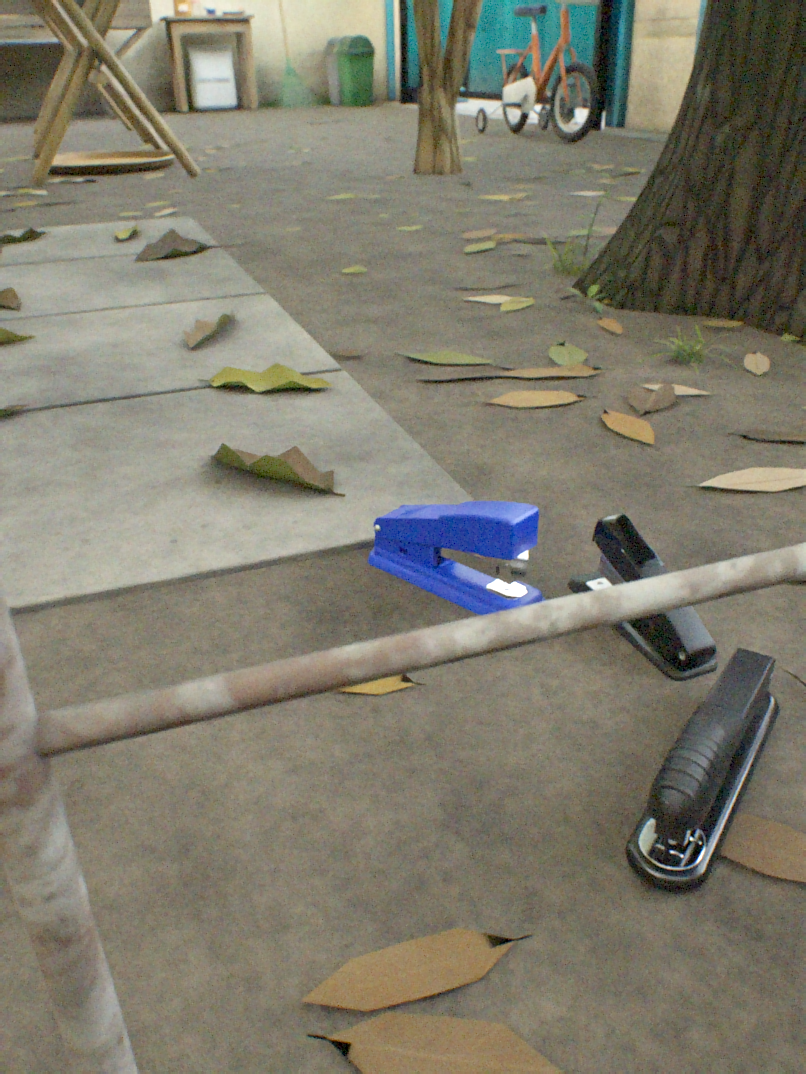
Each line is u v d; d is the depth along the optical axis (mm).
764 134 1252
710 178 1311
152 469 878
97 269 1715
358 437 941
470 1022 379
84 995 275
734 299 1335
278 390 1076
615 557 631
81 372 1154
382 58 7235
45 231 2110
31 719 231
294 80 6733
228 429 968
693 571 296
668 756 434
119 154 3596
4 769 229
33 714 233
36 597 674
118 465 889
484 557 649
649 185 1430
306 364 1164
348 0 6962
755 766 503
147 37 6613
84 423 993
